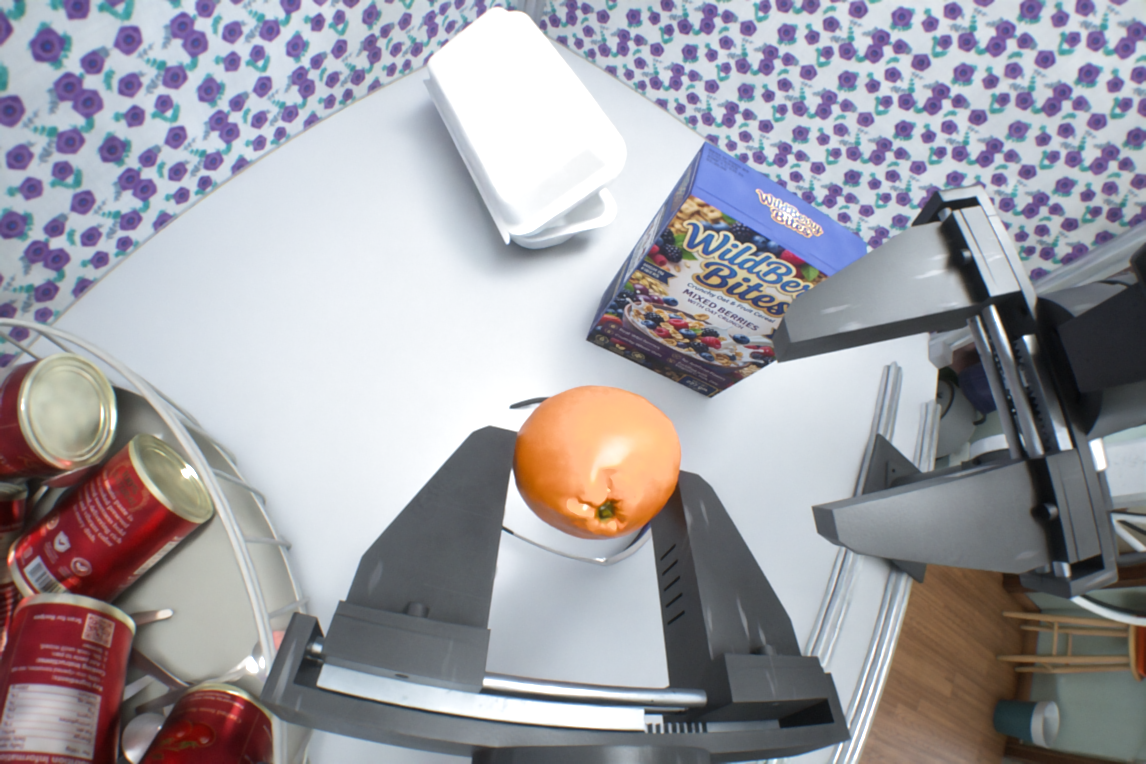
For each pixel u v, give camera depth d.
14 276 0.209
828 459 0.454
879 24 0.370
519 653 0.298
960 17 0.318
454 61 0.355
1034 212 0.404
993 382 0.128
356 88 0.422
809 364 0.495
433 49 0.479
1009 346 0.120
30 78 0.153
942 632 1.493
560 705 0.087
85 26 0.164
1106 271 0.366
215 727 0.175
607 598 0.333
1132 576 1.155
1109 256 0.354
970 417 1.356
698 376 0.403
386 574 0.097
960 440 1.363
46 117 0.176
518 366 0.382
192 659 0.223
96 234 0.260
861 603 0.402
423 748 0.084
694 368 0.393
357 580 0.093
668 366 0.405
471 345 0.376
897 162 0.471
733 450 0.419
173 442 0.263
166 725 0.167
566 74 0.338
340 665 0.077
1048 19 0.267
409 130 0.442
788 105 0.498
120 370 0.170
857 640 0.385
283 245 0.353
